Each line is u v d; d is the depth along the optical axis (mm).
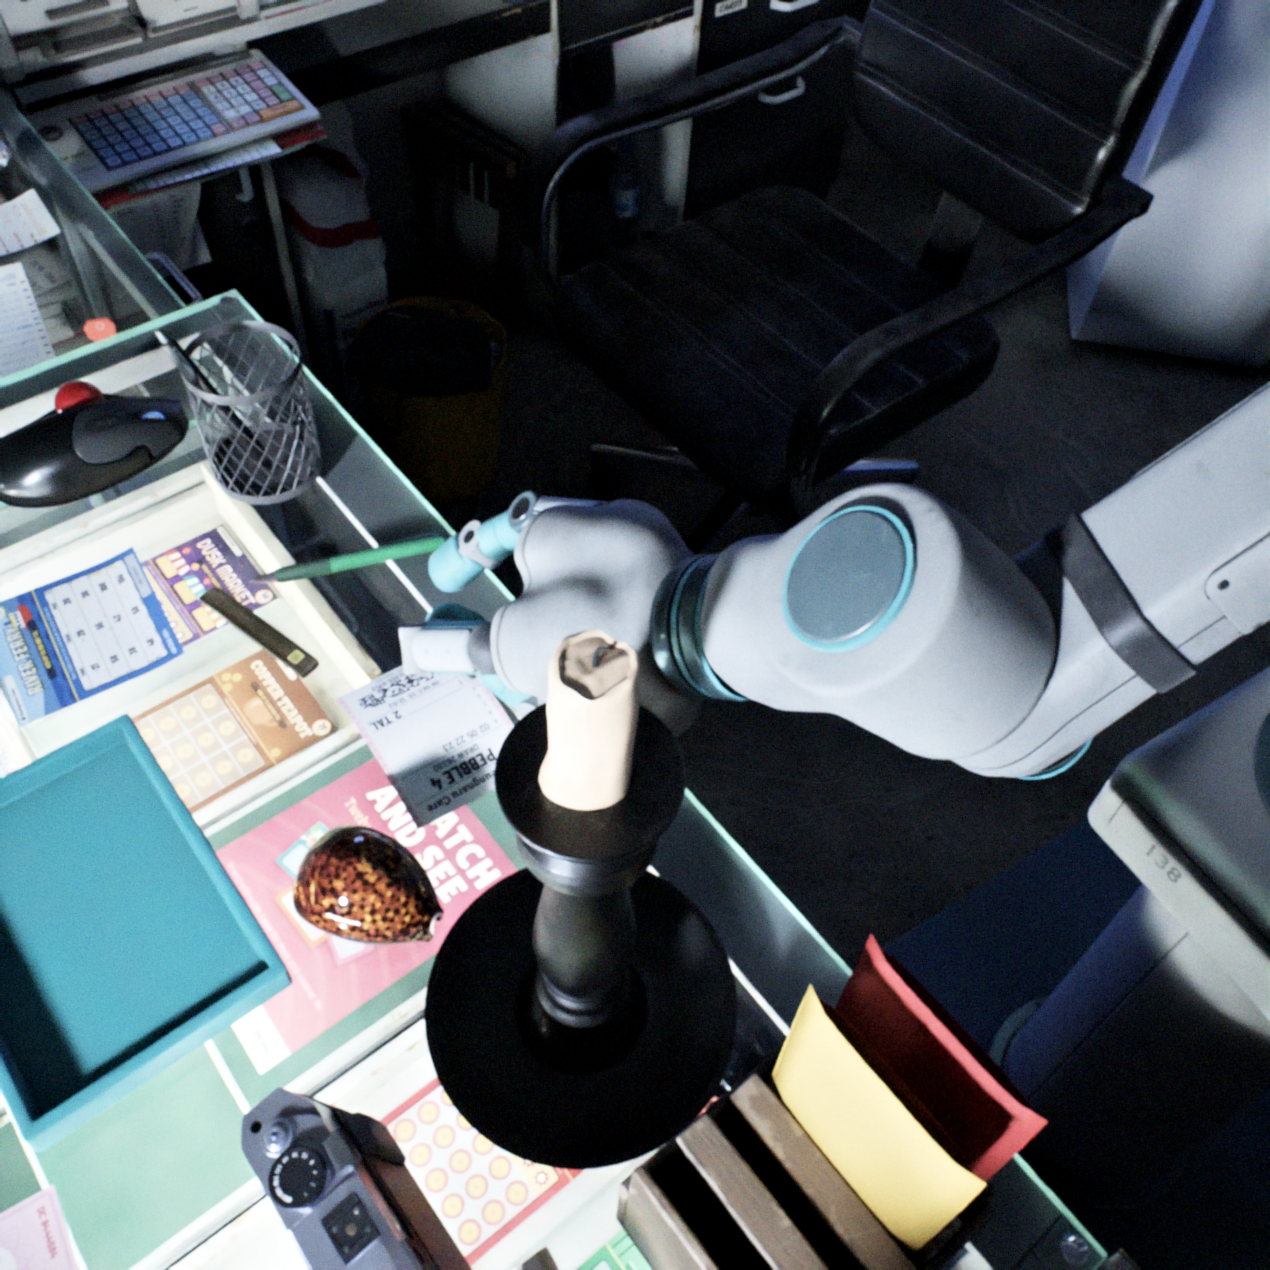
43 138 1425
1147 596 418
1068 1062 1059
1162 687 444
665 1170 544
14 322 1106
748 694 464
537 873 464
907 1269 484
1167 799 727
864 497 421
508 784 443
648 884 666
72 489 820
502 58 2038
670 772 451
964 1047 461
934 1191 440
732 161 2389
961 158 1724
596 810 441
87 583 784
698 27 2079
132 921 639
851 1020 510
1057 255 1496
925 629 382
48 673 739
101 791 686
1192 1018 884
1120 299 2322
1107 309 2344
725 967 638
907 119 1770
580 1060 604
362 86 1736
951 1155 436
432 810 695
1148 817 738
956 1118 471
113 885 651
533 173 1617
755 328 1667
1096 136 1563
